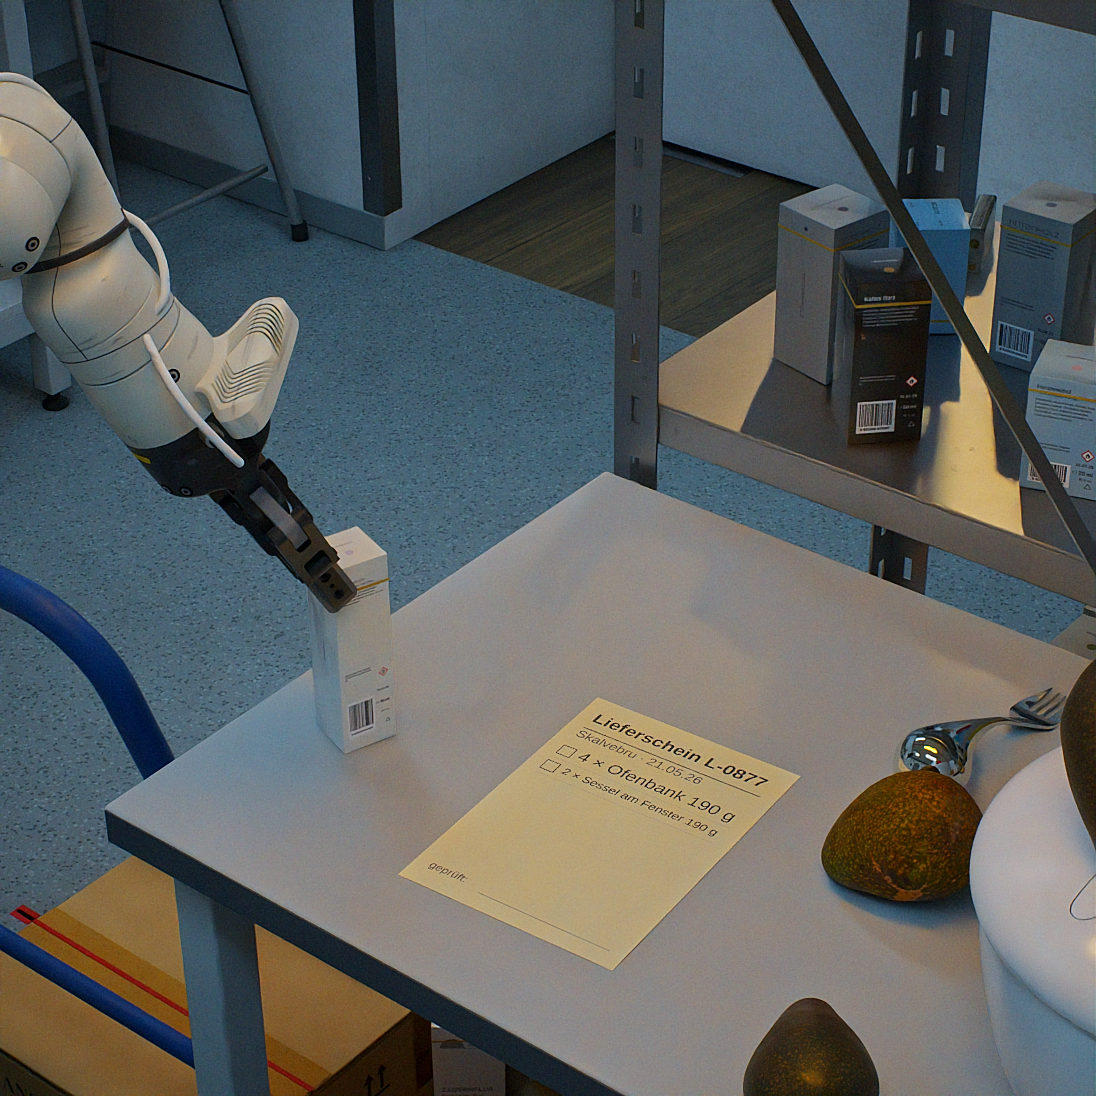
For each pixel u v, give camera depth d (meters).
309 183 4.285
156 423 1.368
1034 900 1.184
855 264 1.717
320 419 3.750
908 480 1.718
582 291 4.100
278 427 3.731
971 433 1.771
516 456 3.653
